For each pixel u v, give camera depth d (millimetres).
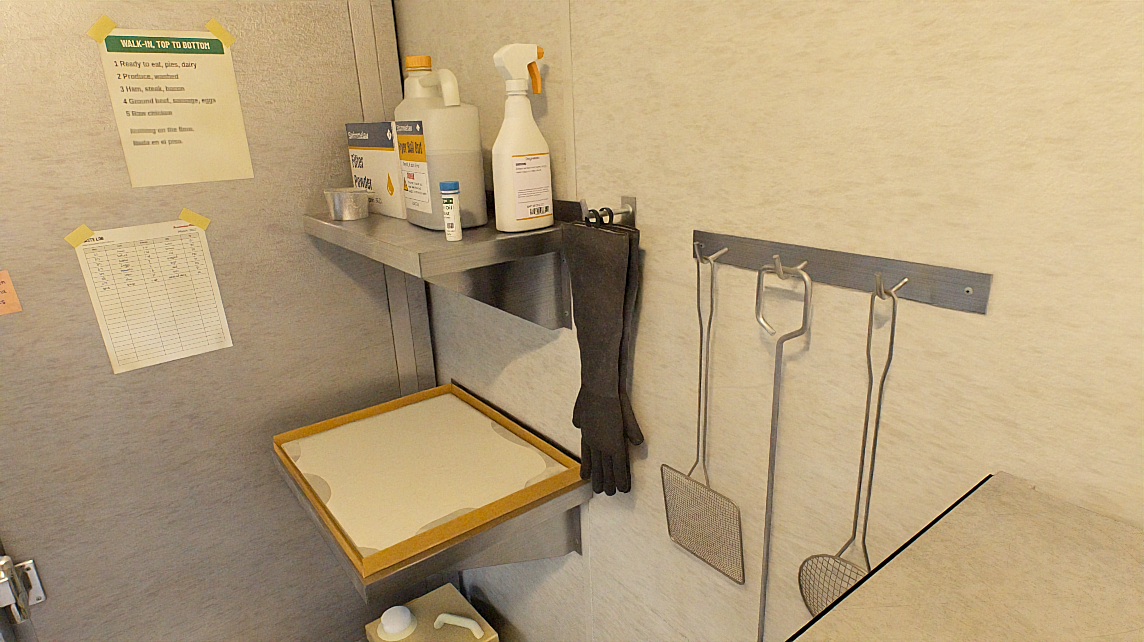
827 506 832
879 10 648
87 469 1293
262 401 1470
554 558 1462
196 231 1314
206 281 1345
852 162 705
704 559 1004
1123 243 536
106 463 1311
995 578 428
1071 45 534
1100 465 584
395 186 1243
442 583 1902
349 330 1556
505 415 1487
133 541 1374
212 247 1339
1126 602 403
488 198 1331
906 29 632
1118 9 507
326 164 1438
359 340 1577
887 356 722
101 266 1232
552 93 1095
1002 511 496
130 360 1294
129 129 1210
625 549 1225
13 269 1155
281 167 1384
